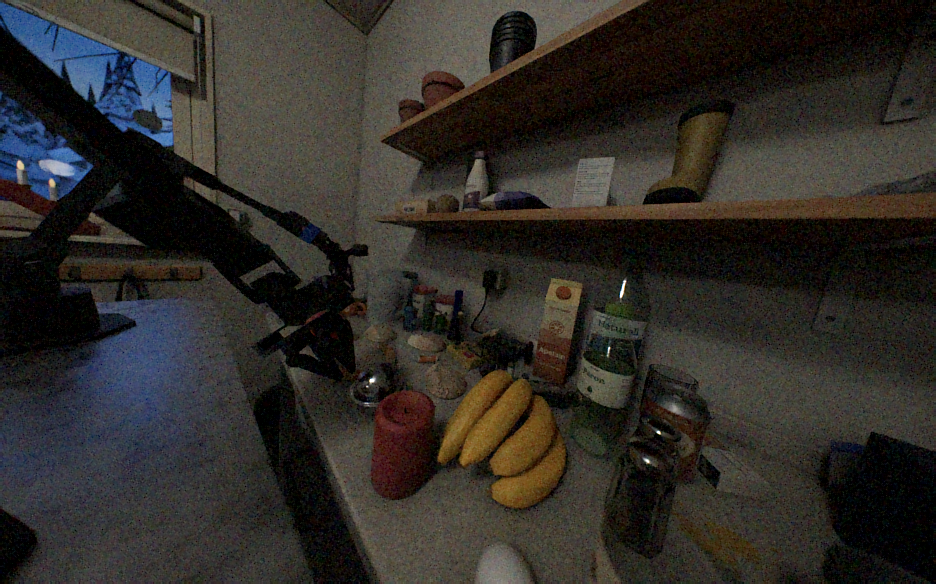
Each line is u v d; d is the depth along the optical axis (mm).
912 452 213
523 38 480
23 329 374
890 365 296
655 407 295
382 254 1262
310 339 329
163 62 889
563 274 583
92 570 154
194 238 233
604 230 428
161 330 481
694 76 401
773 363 360
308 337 328
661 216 292
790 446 341
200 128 970
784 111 350
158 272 940
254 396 1268
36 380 308
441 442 262
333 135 1326
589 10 534
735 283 386
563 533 220
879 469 226
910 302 287
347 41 1295
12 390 288
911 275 287
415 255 1041
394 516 216
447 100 569
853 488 244
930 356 279
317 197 1322
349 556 271
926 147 279
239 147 1057
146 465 222
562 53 388
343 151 1379
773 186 358
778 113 354
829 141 324
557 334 477
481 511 230
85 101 163
